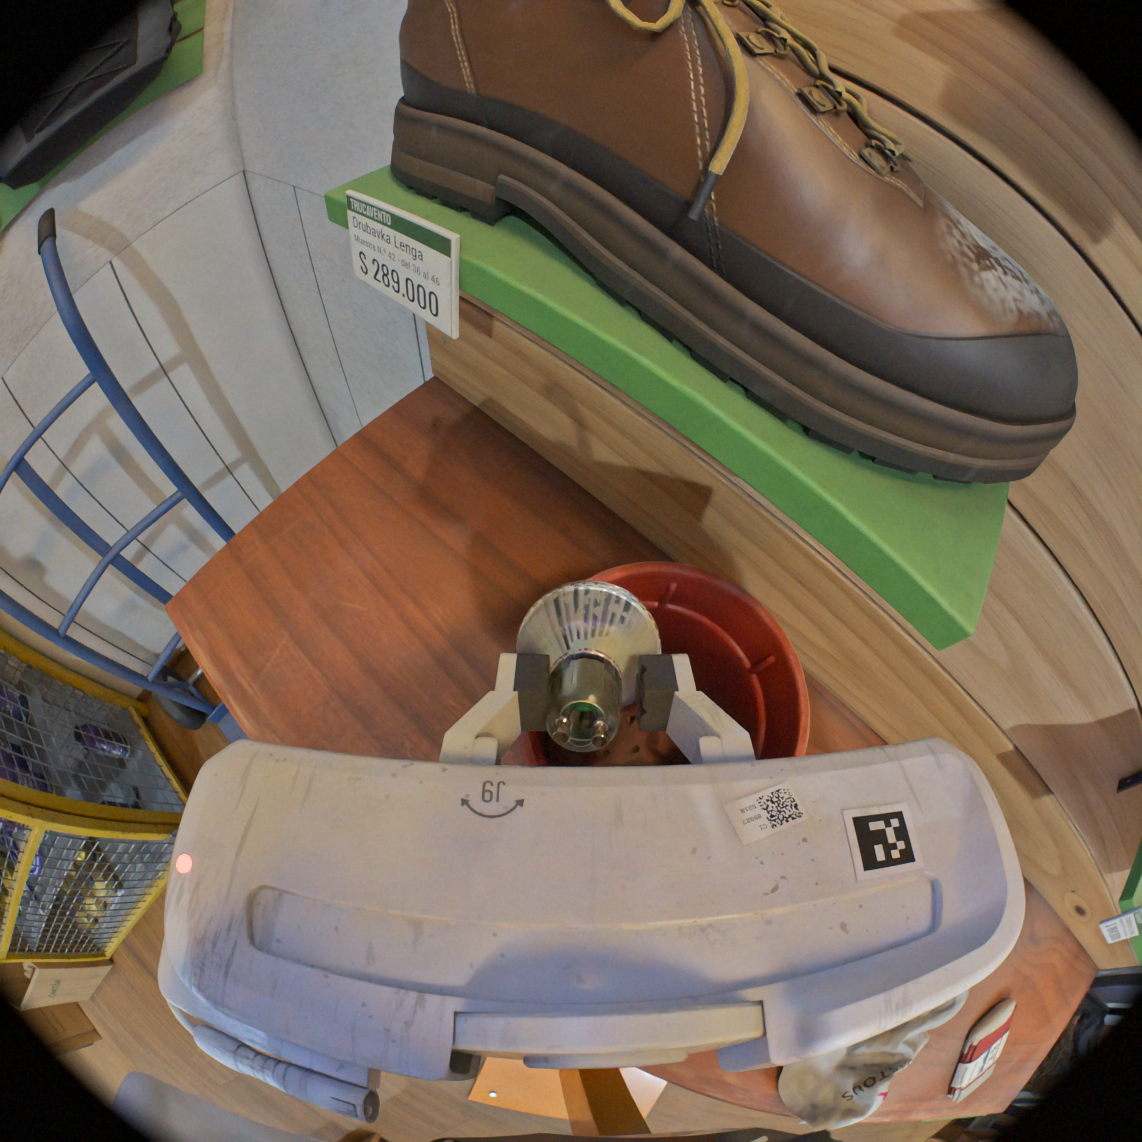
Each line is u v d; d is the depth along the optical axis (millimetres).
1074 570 184
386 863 89
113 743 848
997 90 56
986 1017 255
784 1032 57
